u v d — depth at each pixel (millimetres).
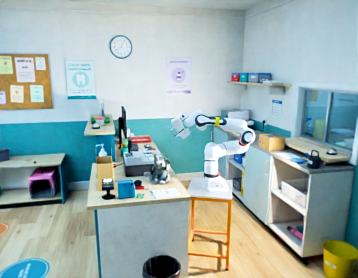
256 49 3981
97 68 3951
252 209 3366
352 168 2459
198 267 2561
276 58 3529
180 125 2486
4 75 3709
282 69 3421
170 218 2179
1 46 3641
